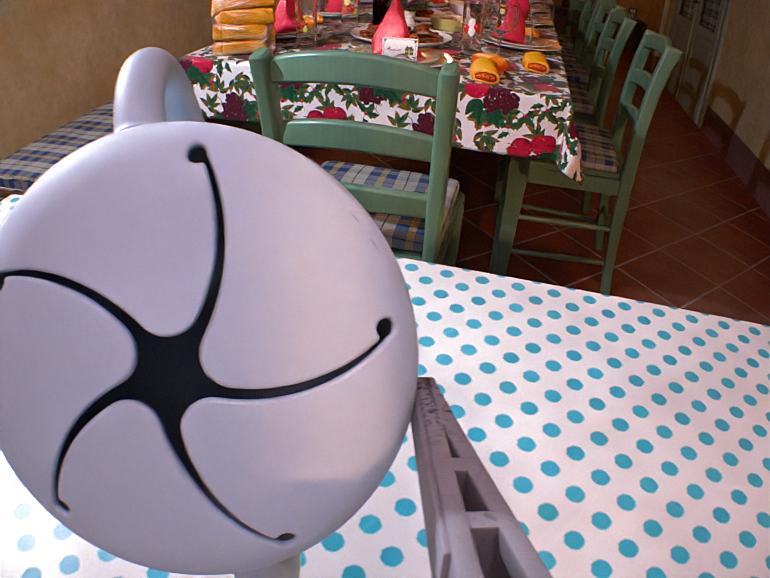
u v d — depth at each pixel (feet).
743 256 7.273
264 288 0.292
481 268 6.557
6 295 0.281
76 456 0.286
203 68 4.328
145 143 0.290
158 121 0.322
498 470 1.400
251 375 0.291
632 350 1.822
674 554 1.188
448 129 3.118
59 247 0.280
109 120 5.550
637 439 1.497
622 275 6.623
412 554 1.193
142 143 0.290
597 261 6.054
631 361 1.775
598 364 1.757
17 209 0.289
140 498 0.295
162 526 0.300
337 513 0.321
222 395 0.566
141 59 0.336
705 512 1.285
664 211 8.263
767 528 1.230
